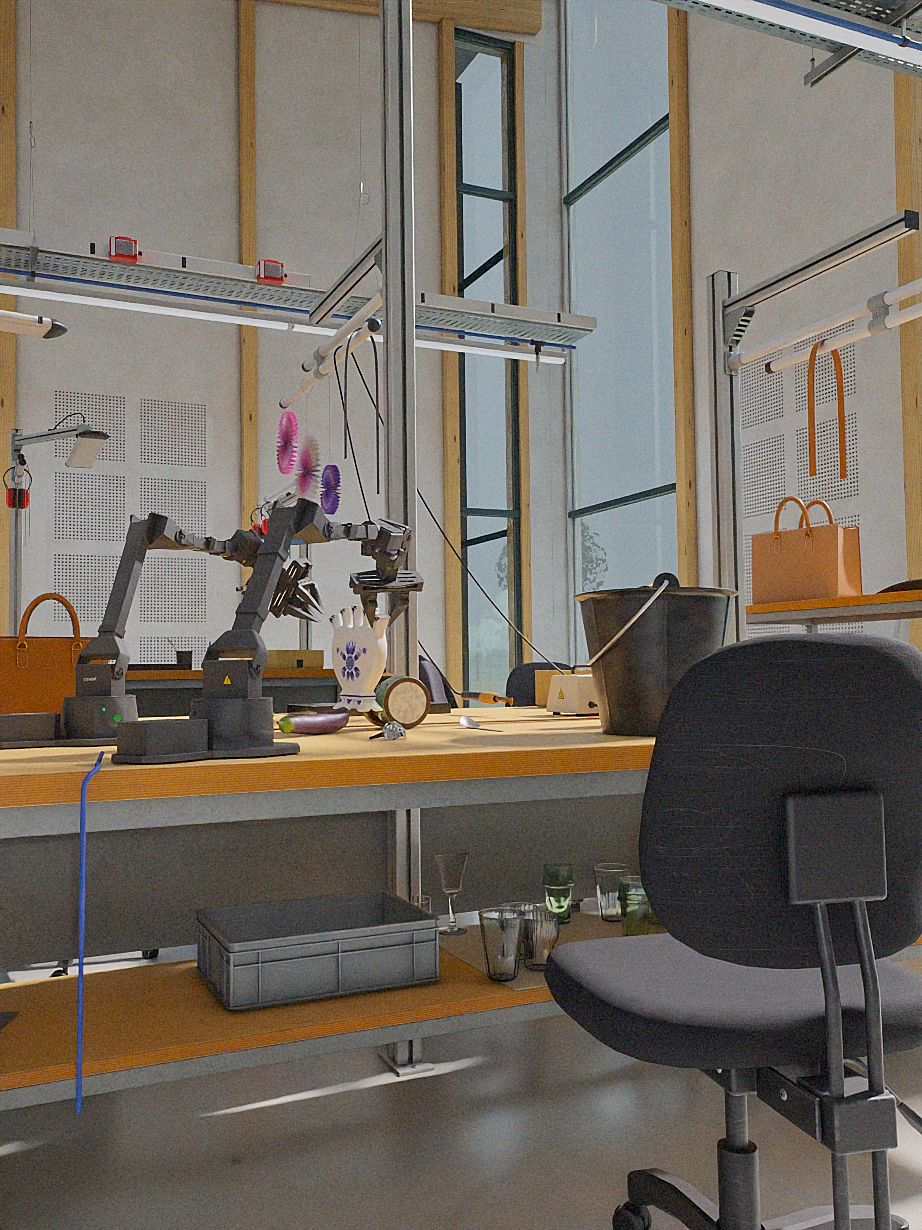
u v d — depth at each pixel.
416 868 2.415
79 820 1.378
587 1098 2.202
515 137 9.541
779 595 3.605
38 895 2.179
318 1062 2.420
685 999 1.249
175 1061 1.676
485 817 2.601
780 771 1.161
